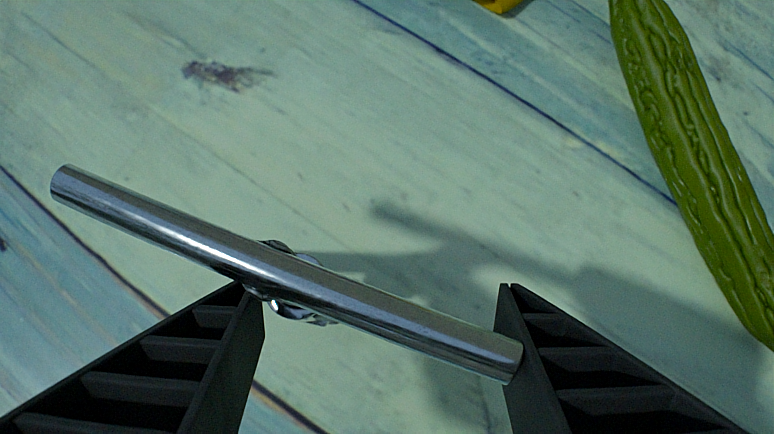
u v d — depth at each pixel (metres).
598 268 0.232
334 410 0.220
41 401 0.082
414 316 0.105
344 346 0.226
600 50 0.256
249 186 0.241
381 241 0.235
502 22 0.259
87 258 0.234
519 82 0.252
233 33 0.258
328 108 0.249
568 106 0.249
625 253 0.234
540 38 0.257
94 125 0.248
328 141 0.245
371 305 0.105
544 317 0.116
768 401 0.218
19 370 0.222
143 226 0.109
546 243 0.235
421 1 0.262
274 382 0.222
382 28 0.258
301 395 0.221
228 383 0.102
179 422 0.093
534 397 0.097
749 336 0.225
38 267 0.233
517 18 0.260
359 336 0.227
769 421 0.216
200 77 0.253
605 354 0.103
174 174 0.242
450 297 0.230
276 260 0.108
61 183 0.111
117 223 0.110
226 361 0.101
